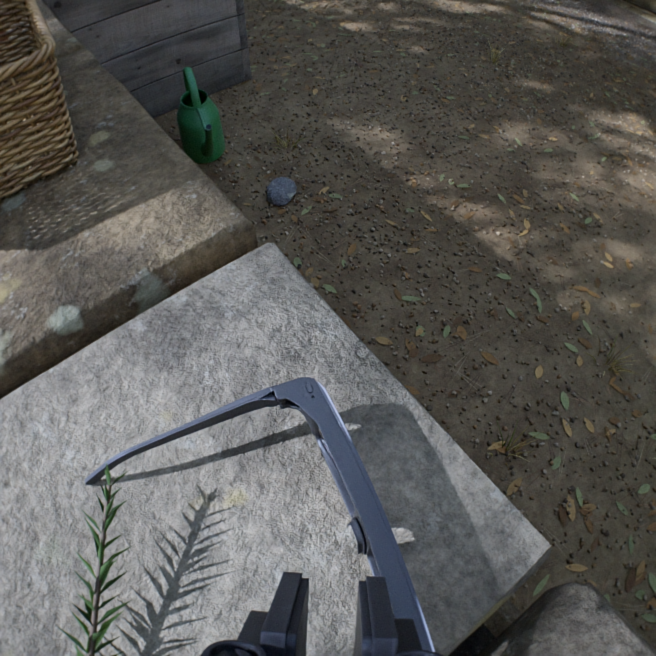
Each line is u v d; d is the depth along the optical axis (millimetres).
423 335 1185
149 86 1653
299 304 336
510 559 239
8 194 403
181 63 1670
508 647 226
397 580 202
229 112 1765
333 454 236
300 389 257
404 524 252
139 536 244
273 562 239
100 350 313
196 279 388
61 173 429
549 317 1219
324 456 269
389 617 94
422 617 192
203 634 215
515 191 1511
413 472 269
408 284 1276
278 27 2284
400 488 264
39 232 381
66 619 213
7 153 372
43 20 382
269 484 264
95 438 276
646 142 1750
